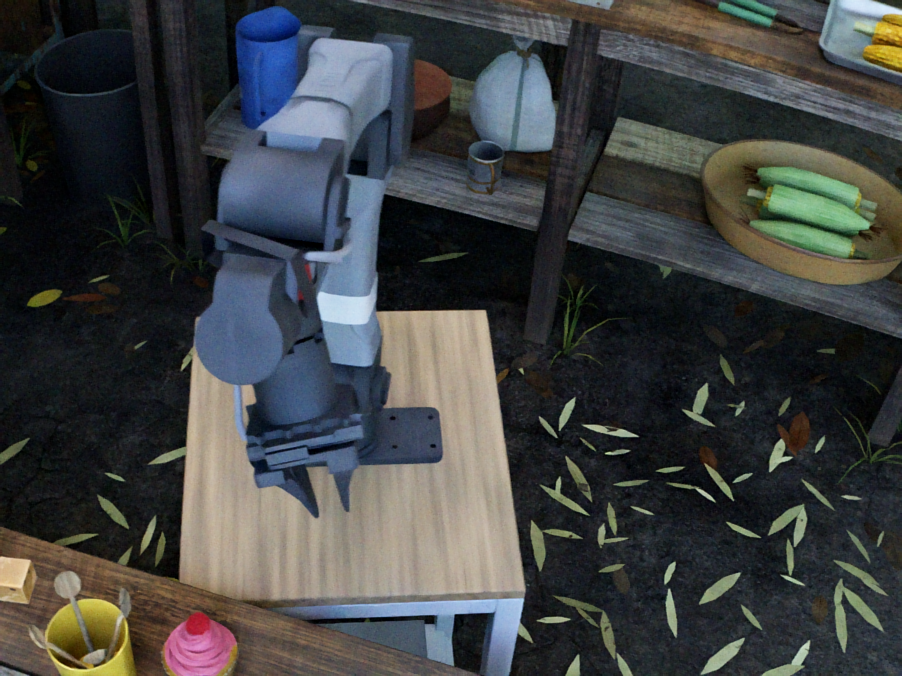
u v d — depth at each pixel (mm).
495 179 2282
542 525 2258
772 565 2263
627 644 2137
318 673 1062
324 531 1207
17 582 1048
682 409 2452
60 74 2487
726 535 2290
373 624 1809
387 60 889
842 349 2604
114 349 2397
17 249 2539
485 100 2301
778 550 2284
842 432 2469
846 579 2264
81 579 1089
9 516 2152
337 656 1073
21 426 2268
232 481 1230
